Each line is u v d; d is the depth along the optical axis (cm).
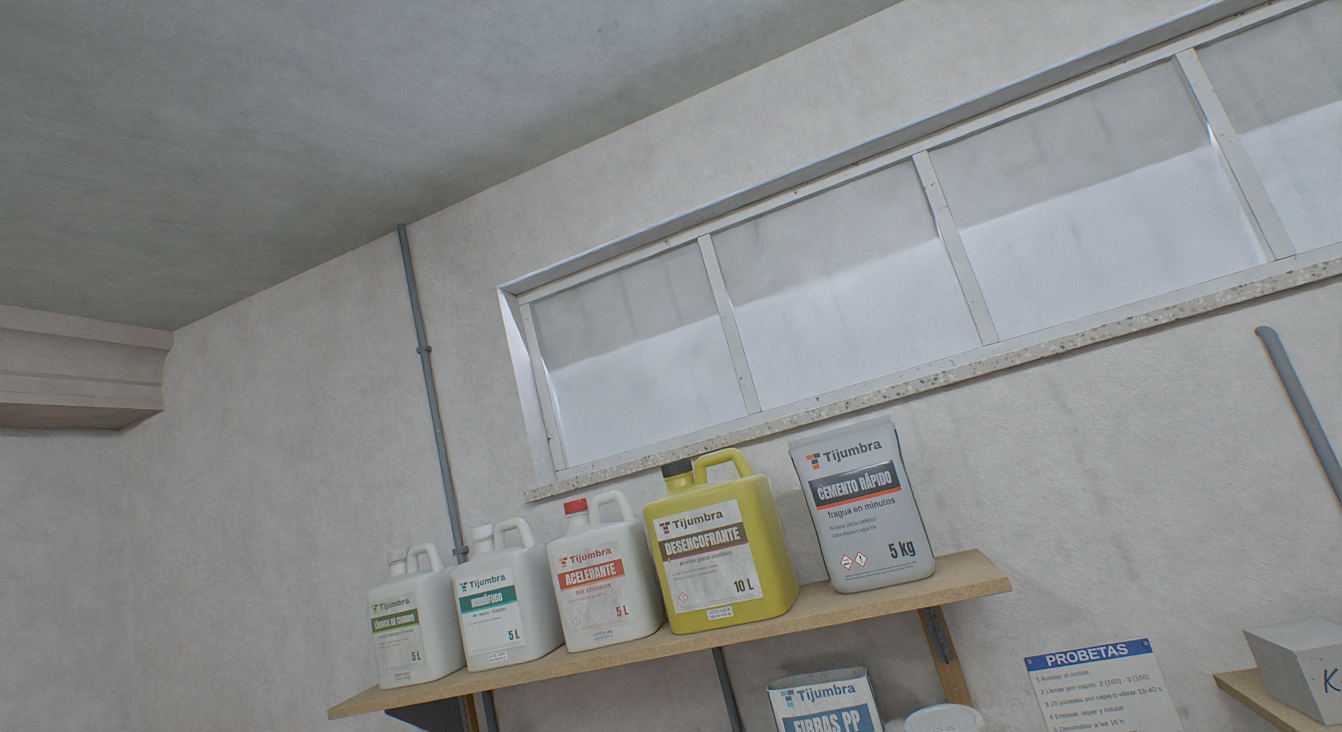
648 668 126.8
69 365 161.6
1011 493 109.7
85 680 161.9
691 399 141.8
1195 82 115.9
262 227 144.6
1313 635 80.7
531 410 147.2
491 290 149.8
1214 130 114.0
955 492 112.6
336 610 153.4
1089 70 121.7
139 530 178.8
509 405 144.5
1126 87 121.0
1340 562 94.6
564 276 154.2
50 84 94.3
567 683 132.0
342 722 149.0
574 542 112.1
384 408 155.9
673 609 102.7
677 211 136.6
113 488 181.0
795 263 137.8
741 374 137.0
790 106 131.1
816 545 119.2
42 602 158.6
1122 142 120.2
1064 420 108.4
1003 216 125.4
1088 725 101.9
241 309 176.1
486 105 124.0
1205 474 101.2
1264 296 101.5
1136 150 119.2
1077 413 107.9
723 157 134.6
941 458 114.0
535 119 132.3
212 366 177.1
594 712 129.3
